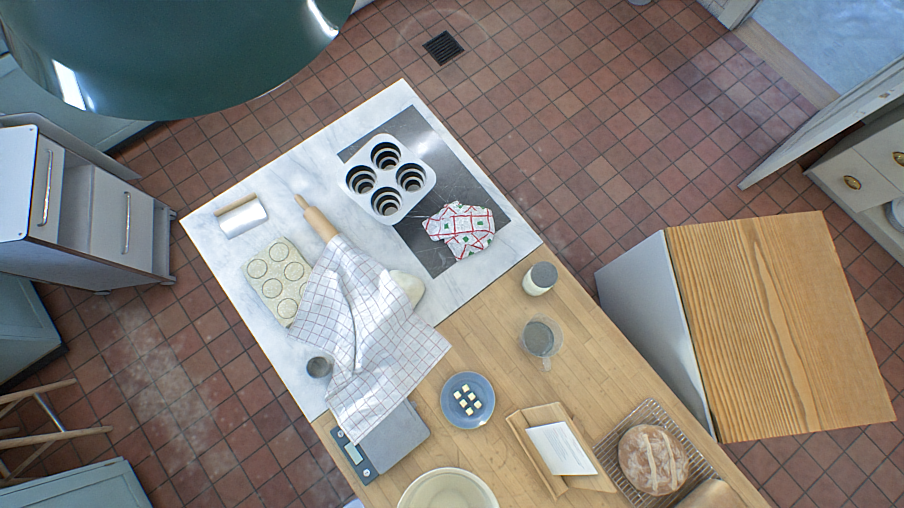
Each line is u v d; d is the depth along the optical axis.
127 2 0.317
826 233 1.574
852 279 2.340
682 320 1.508
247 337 2.217
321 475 2.053
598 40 2.727
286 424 2.110
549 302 1.378
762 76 2.673
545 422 1.181
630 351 1.341
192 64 0.337
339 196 1.464
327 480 2.048
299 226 1.434
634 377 1.321
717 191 2.466
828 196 2.467
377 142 1.387
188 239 2.350
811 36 2.757
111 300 2.257
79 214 1.745
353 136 1.524
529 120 2.570
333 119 2.555
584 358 1.334
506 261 1.412
